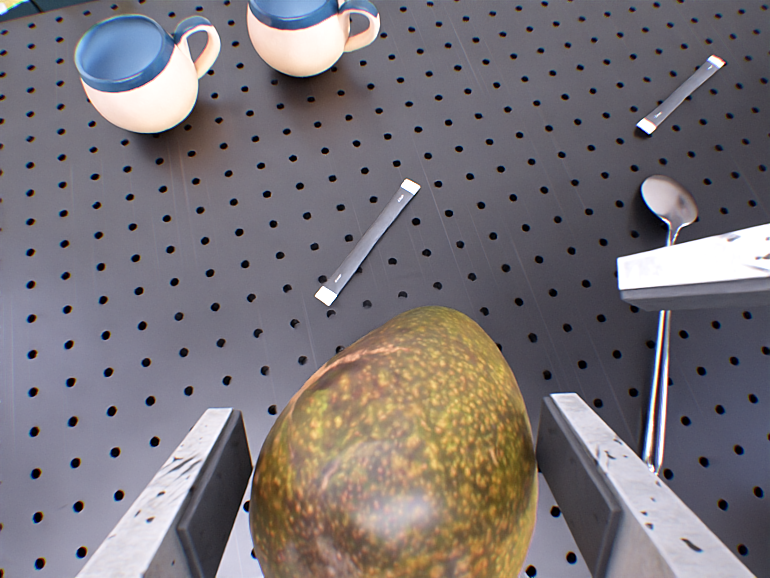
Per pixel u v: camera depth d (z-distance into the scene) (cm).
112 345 27.2
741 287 6.4
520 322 27.7
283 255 29.9
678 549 5.9
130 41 30.5
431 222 29.9
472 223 29.9
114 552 6.2
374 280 28.6
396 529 7.7
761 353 27.0
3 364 26.9
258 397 26.2
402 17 35.9
